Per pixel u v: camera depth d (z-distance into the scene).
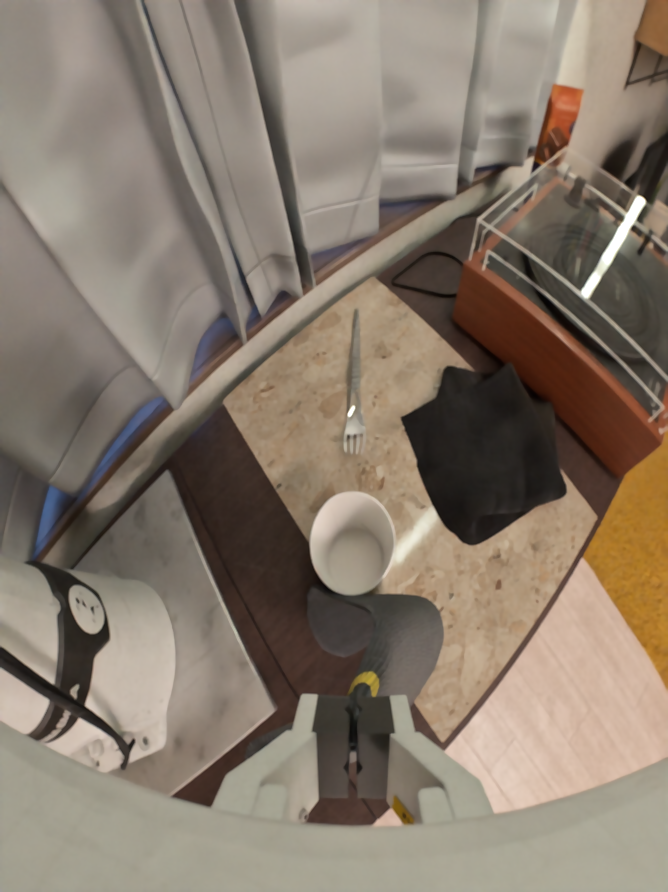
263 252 0.342
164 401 0.398
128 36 0.131
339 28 0.218
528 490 0.306
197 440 0.388
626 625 1.001
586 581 1.081
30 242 0.186
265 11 0.160
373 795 0.070
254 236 0.320
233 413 0.391
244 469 0.368
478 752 0.958
